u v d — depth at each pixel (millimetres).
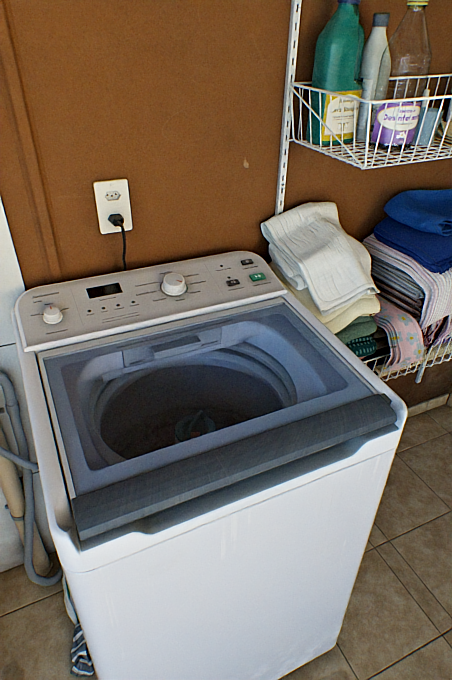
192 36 967
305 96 1138
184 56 979
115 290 1058
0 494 1370
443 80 1283
